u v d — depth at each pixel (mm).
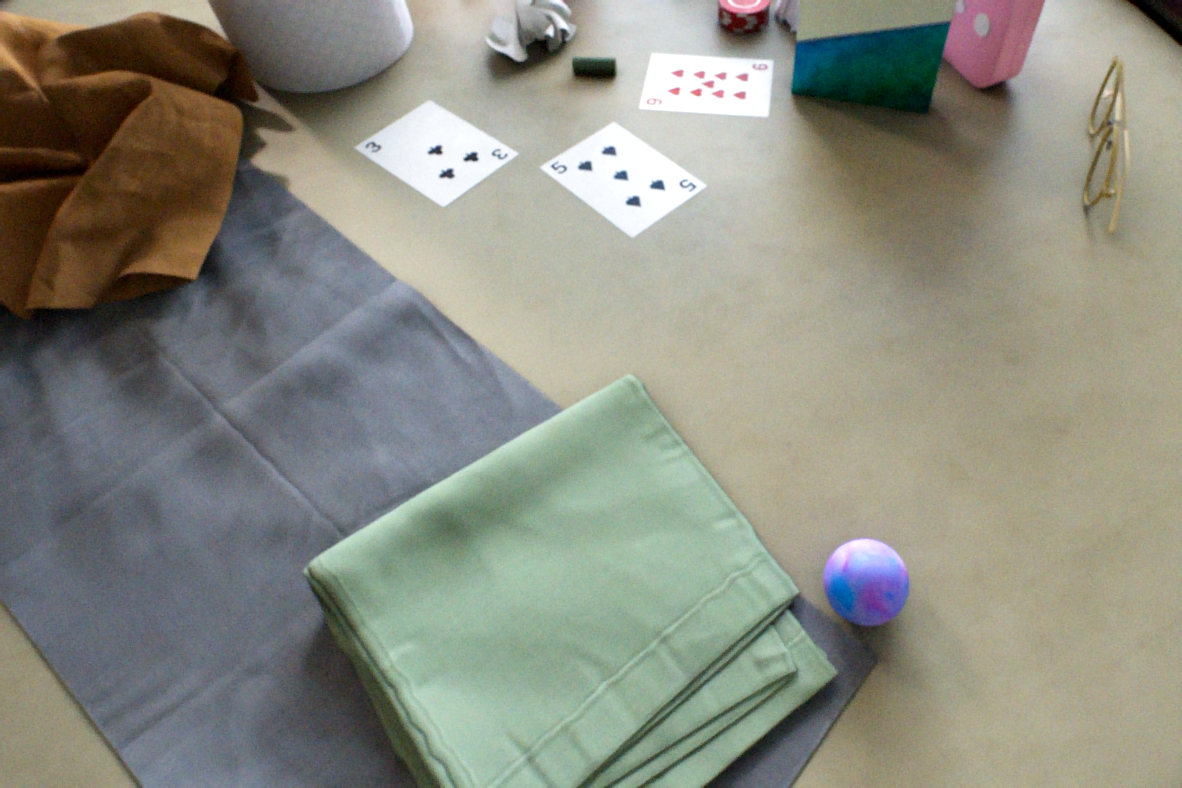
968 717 340
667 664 344
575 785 317
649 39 617
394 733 333
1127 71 592
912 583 373
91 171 457
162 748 334
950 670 351
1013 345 451
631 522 381
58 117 526
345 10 548
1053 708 342
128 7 643
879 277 480
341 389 434
